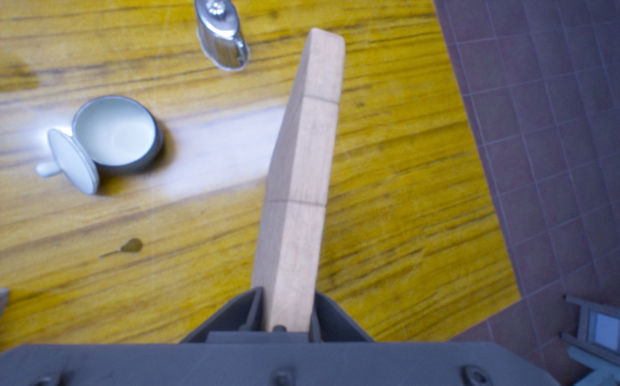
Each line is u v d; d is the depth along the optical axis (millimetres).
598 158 1906
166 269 412
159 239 412
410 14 568
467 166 579
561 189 1786
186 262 420
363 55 531
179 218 422
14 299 361
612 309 1478
